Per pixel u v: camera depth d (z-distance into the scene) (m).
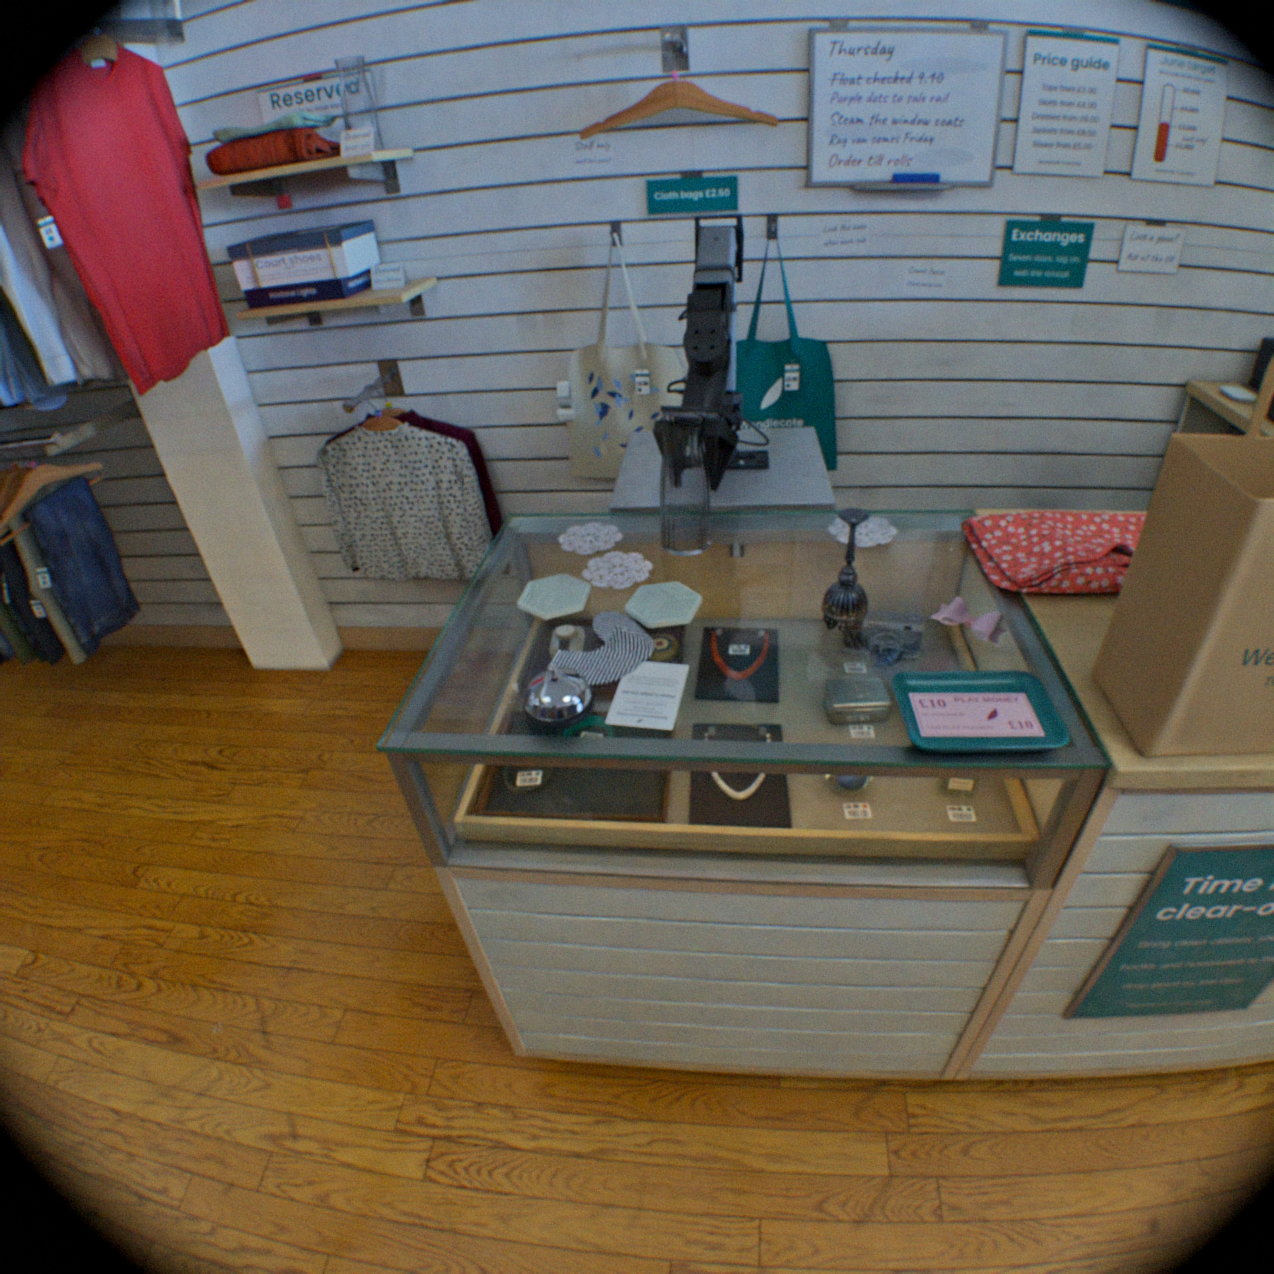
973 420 1.849
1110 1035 1.079
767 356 1.775
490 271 1.747
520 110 1.527
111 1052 1.367
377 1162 1.211
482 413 1.971
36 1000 1.454
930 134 1.468
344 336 1.874
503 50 1.456
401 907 1.668
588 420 1.908
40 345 1.287
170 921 1.644
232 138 1.416
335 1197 1.158
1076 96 1.384
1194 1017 1.034
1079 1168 1.120
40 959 1.545
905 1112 1.240
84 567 1.921
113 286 1.302
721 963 1.022
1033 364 1.747
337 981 1.515
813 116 1.475
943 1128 1.209
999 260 1.615
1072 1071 1.164
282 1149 1.225
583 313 1.789
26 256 1.226
